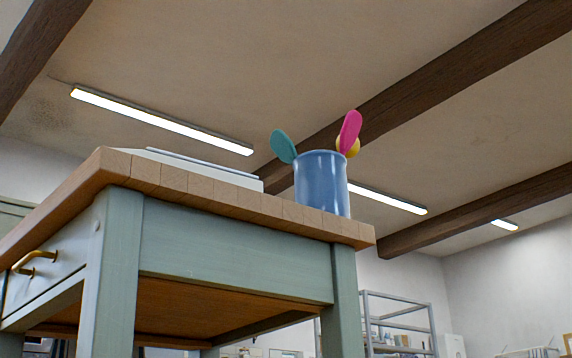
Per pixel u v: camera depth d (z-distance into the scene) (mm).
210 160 5296
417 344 7129
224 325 1303
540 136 5196
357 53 4034
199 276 941
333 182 1200
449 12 3713
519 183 6023
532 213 6813
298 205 1087
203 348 1425
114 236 858
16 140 4816
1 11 3516
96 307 804
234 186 1003
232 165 5402
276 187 5325
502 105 4713
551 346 6652
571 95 4632
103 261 833
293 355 5829
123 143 4956
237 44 3889
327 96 4480
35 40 3414
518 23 3658
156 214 932
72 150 5019
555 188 5712
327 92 4433
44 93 4271
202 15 3629
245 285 993
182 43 3854
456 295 7774
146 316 1198
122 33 3740
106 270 830
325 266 1134
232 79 4230
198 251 957
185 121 4684
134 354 1404
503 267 7358
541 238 7073
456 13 3724
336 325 1096
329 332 1105
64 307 1024
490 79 4385
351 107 4633
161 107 4504
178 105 4491
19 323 1108
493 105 4707
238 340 1370
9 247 1113
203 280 943
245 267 1007
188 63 4042
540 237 7086
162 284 941
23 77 3718
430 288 7711
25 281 1102
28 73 3687
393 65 4175
